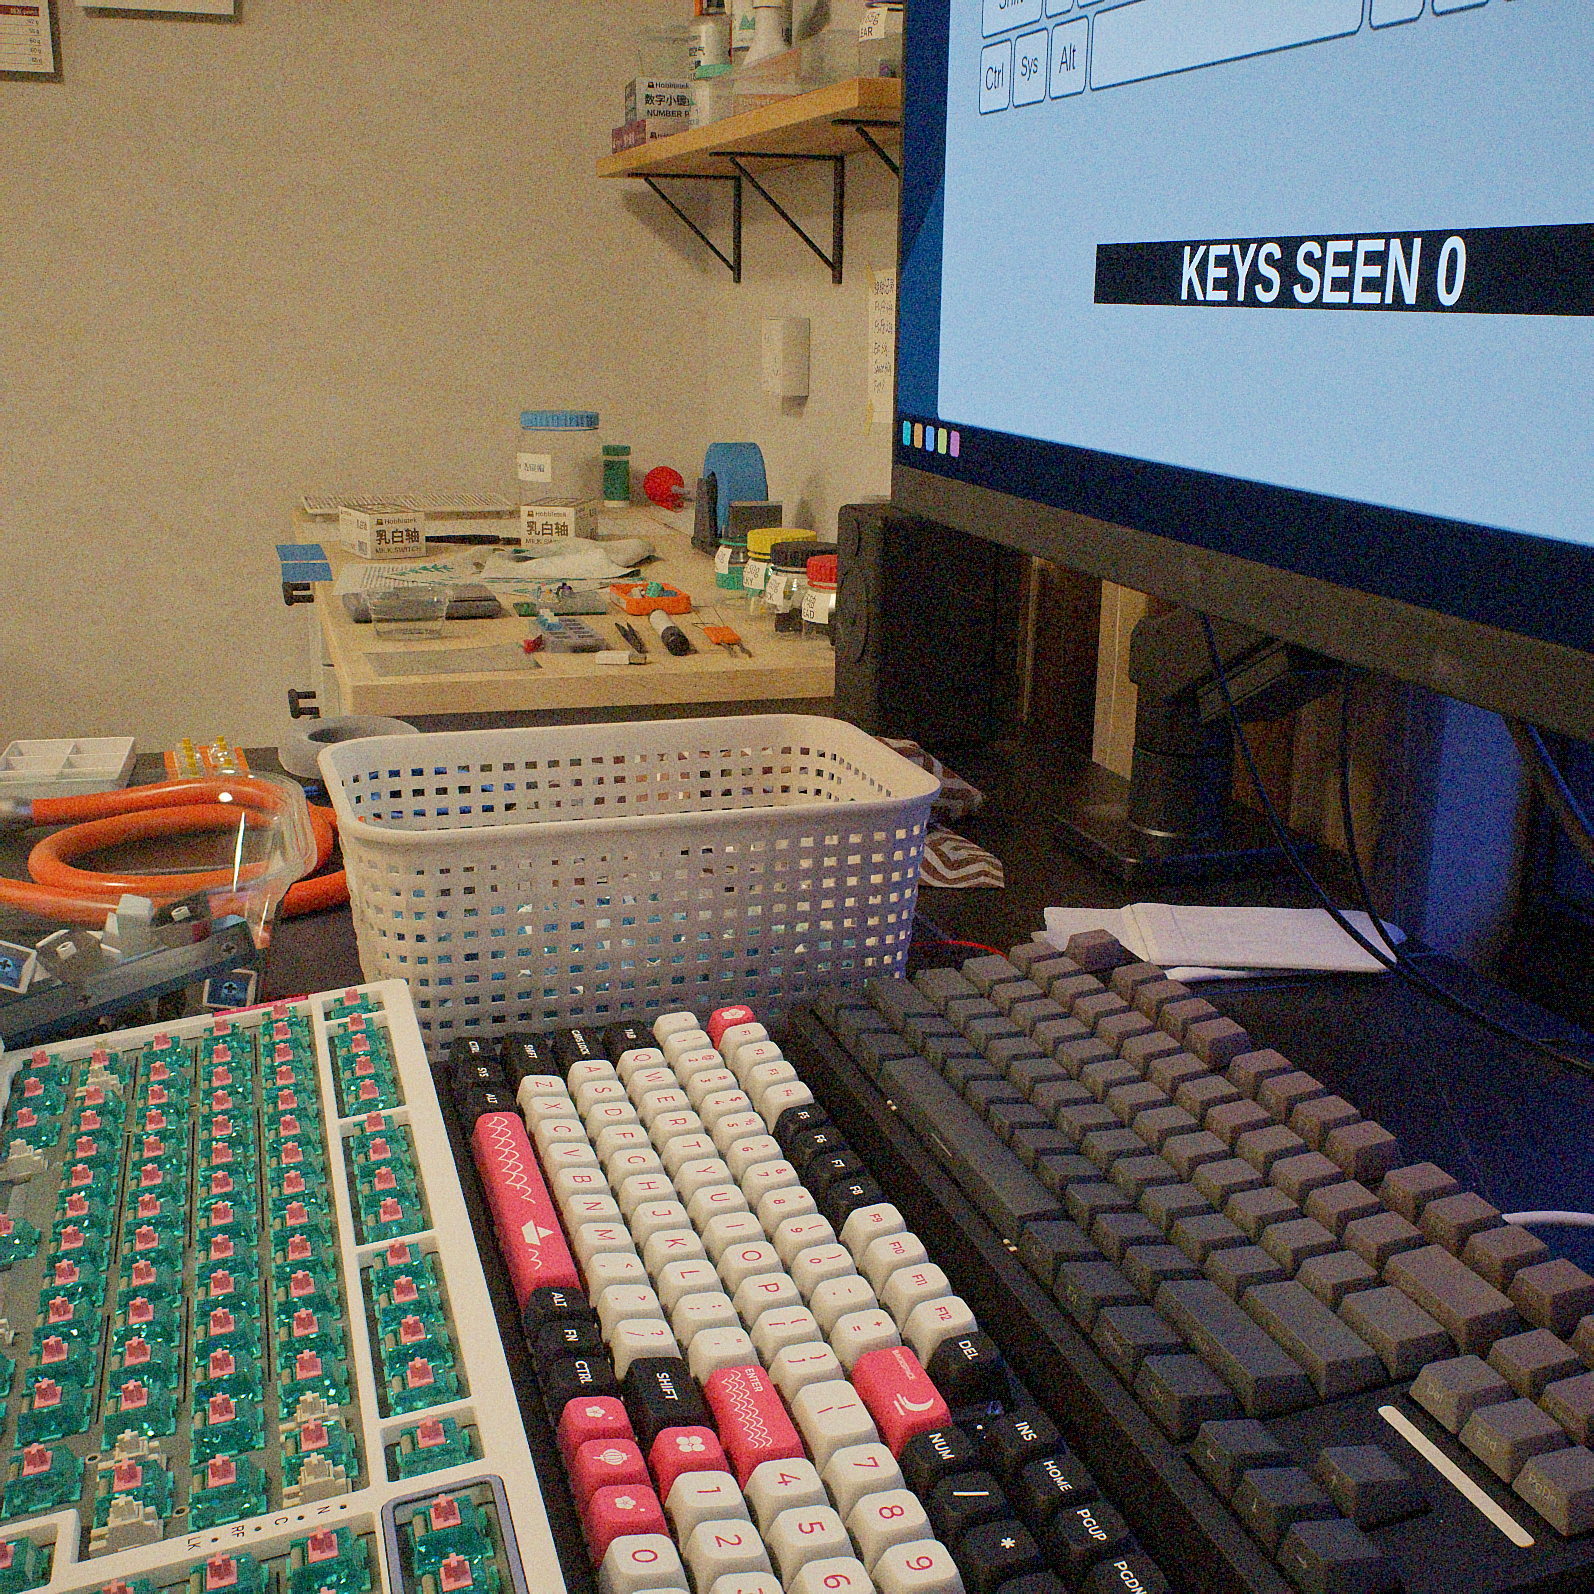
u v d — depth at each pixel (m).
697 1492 0.415
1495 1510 0.416
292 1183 0.527
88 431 2.449
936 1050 0.645
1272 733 1.164
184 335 2.452
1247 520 0.584
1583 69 0.432
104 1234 0.525
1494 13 0.460
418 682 1.431
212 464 2.499
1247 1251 0.512
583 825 0.676
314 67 2.417
